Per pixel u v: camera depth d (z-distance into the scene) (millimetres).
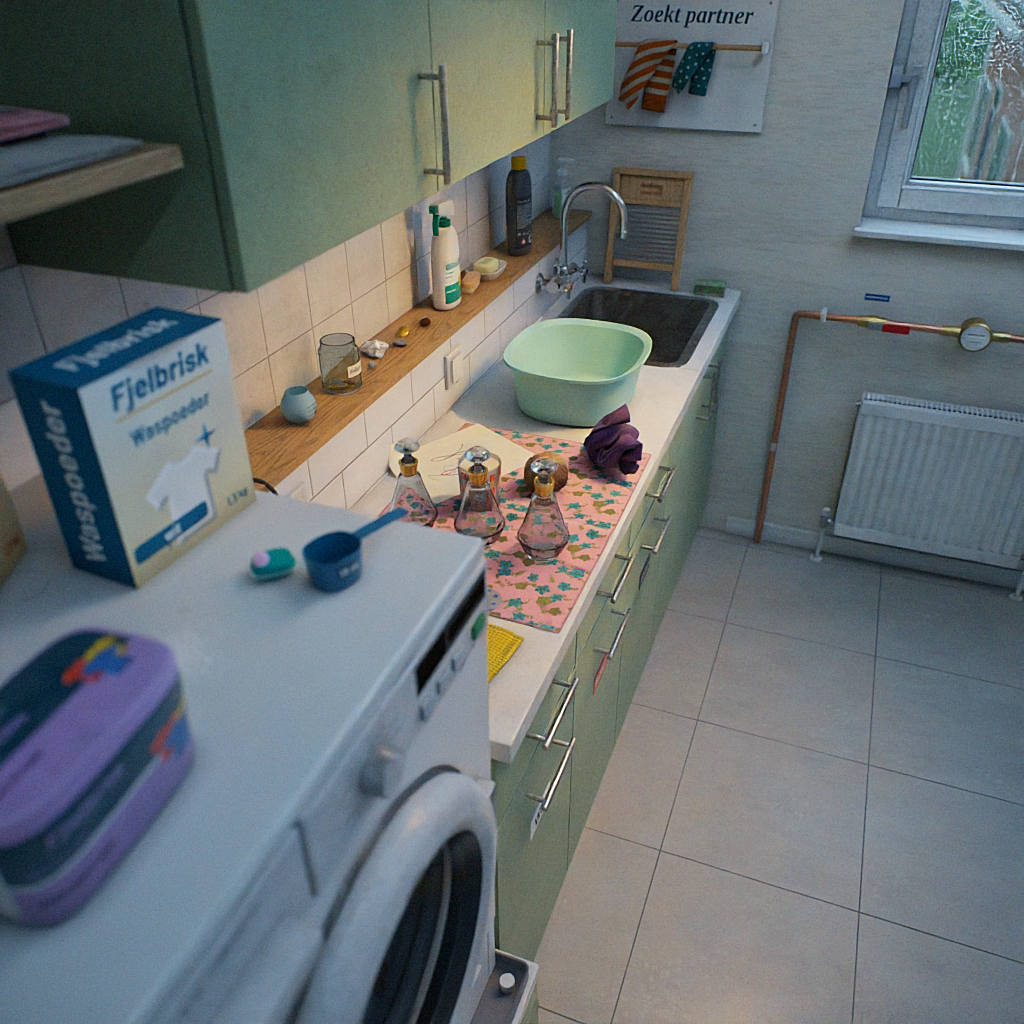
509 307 2352
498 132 1571
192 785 707
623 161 2743
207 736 751
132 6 874
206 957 616
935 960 1906
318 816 732
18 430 1146
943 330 2605
